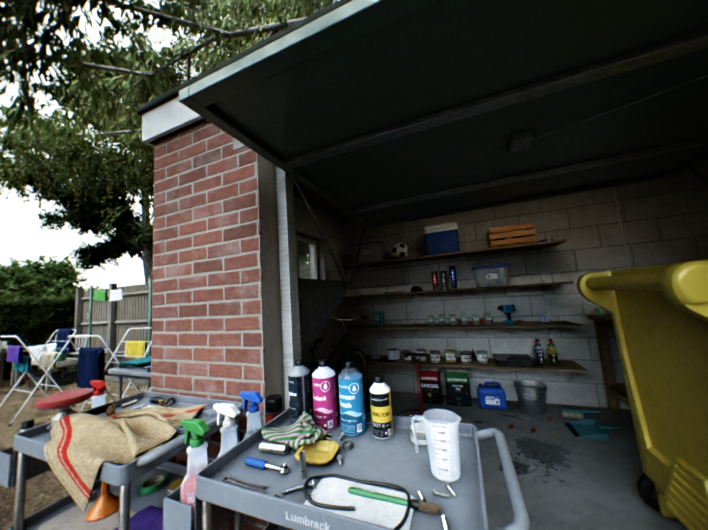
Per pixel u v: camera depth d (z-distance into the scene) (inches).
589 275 61.05
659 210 99.86
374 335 138.53
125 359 224.04
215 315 52.51
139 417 42.66
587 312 105.66
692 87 39.68
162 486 45.46
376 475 26.65
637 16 28.22
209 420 38.75
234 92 33.42
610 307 59.20
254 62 29.58
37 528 38.46
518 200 85.79
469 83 35.92
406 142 49.15
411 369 130.02
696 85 39.32
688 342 41.29
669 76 37.15
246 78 31.45
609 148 56.74
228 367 50.23
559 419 95.33
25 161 159.76
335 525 20.36
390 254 138.53
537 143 52.68
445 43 29.82
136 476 29.69
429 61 32.03
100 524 38.20
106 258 483.94
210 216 55.34
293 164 52.34
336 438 34.07
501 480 67.58
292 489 25.01
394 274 136.92
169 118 60.15
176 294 57.46
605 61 33.49
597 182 76.46
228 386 49.79
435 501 22.88
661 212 99.60
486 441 84.93
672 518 53.90
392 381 133.10
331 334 123.06
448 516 21.29
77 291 254.34
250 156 52.16
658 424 50.68
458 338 123.00
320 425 35.85
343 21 25.67
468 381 111.51
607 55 32.92
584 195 108.97
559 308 109.28
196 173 57.87
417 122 42.25
